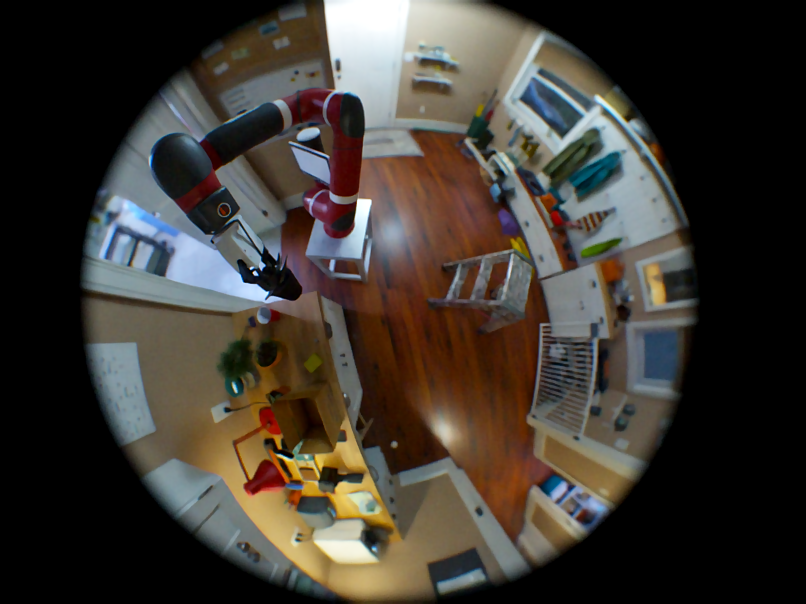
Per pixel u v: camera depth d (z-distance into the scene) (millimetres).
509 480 1228
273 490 270
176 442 178
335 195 482
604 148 516
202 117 304
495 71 925
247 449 460
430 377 1448
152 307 250
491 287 1651
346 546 332
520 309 829
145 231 1101
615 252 823
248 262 252
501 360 1523
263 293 1453
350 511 530
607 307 827
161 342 266
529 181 1421
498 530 416
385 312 1520
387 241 1641
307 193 579
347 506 539
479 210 1826
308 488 547
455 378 1461
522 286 856
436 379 1448
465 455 1306
